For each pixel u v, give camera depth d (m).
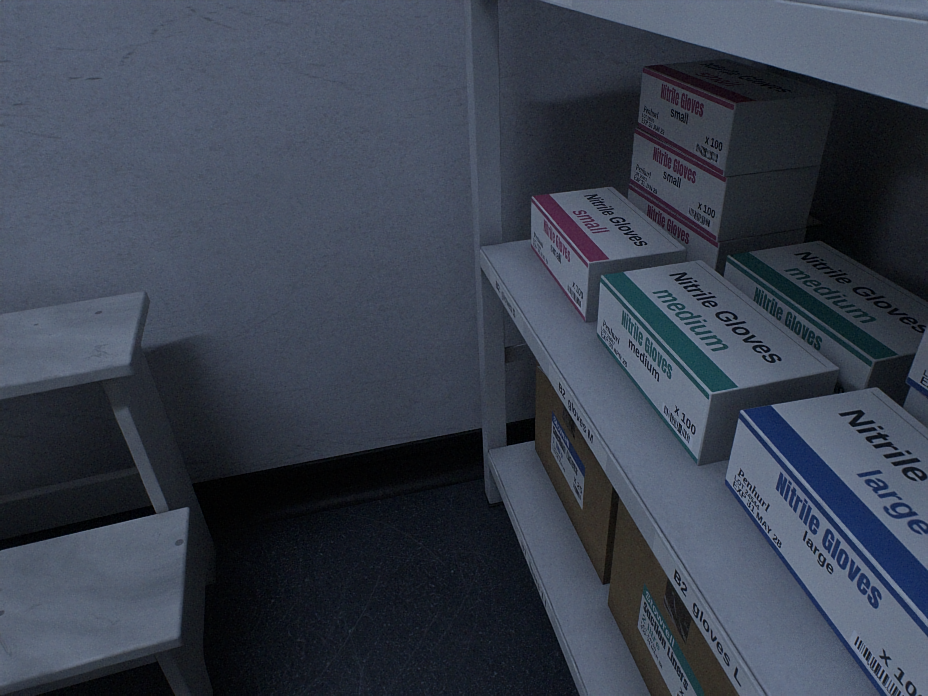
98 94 0.832
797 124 0.694
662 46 0.972
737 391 0.523
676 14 0.365
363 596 1.079
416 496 1.261
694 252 0.798
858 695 0.392
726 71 0.795
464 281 1.094
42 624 0.770
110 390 0.801
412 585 1.093
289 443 1.177
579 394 0.648
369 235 1.013
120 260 0.943
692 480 0.545
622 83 0.986
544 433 1.072
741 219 0.741
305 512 1.237
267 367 1.088
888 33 0.237
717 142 0.708
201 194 0.923
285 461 1.195
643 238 0.765
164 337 1.019
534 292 0.826
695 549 0.486
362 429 1.200
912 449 0.456
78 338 0.819
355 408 1.172
